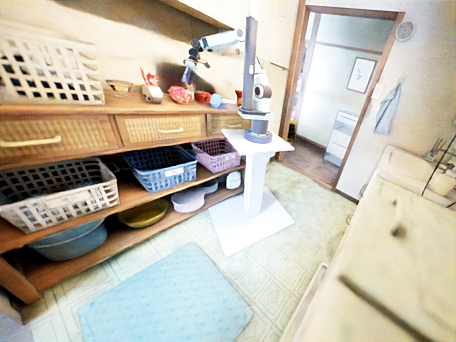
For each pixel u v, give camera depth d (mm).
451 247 320
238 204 1313
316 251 1136
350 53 2437
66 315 617
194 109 816
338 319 168
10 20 526
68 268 699
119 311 652
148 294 717
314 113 3029
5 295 574
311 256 1093
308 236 1231
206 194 1273
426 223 371
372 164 1563
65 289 675
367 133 1501
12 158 466
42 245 641
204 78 1076
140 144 696
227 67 1172
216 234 1055
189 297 743
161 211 1042
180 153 1075
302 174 2043
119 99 675
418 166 1246
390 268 244
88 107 542
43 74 512
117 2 679
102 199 712
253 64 710
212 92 1157
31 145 482
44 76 518
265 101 853
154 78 793
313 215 1445
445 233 356
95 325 607
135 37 758
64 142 529
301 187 1783
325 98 2837
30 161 494
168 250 901
